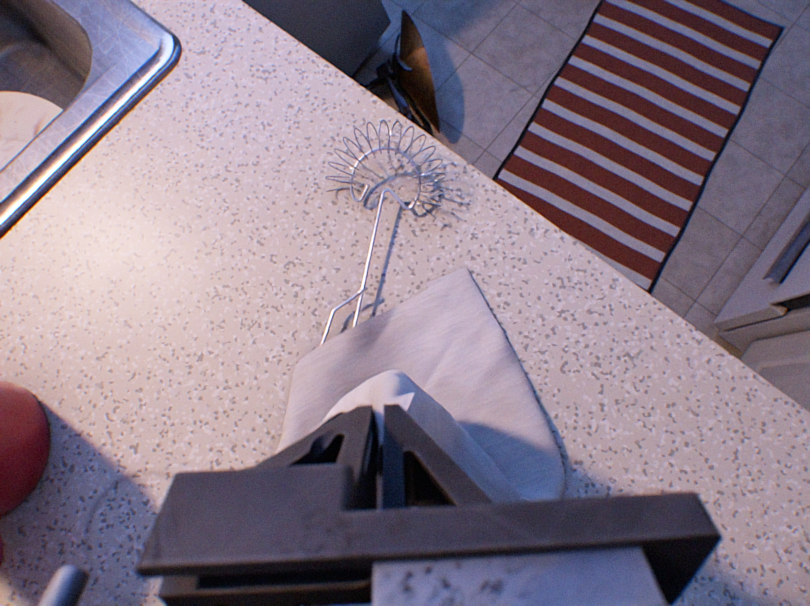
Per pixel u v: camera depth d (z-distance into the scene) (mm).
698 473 246
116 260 287
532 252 276
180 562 67
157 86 312
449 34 1373
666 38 1334
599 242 1213
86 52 386
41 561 251
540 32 1361
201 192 294
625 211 1228
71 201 297
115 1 324
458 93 1329
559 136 1282
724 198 1229
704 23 1339
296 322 274
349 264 280
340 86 306
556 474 239
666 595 78
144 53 316
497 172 1267
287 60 312
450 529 69
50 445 264
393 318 269
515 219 281
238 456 259
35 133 498
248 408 264
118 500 256
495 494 234
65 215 295
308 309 275
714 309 1168
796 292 849
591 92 1307
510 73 1336
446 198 286
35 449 253
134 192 296
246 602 75
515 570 66
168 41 315
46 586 248
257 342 272
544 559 67
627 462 249
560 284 271
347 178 292
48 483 260
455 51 1359
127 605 245
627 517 69
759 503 242
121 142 304
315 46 1106
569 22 1364
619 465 249
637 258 1200
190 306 278
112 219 293
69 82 524
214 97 308
